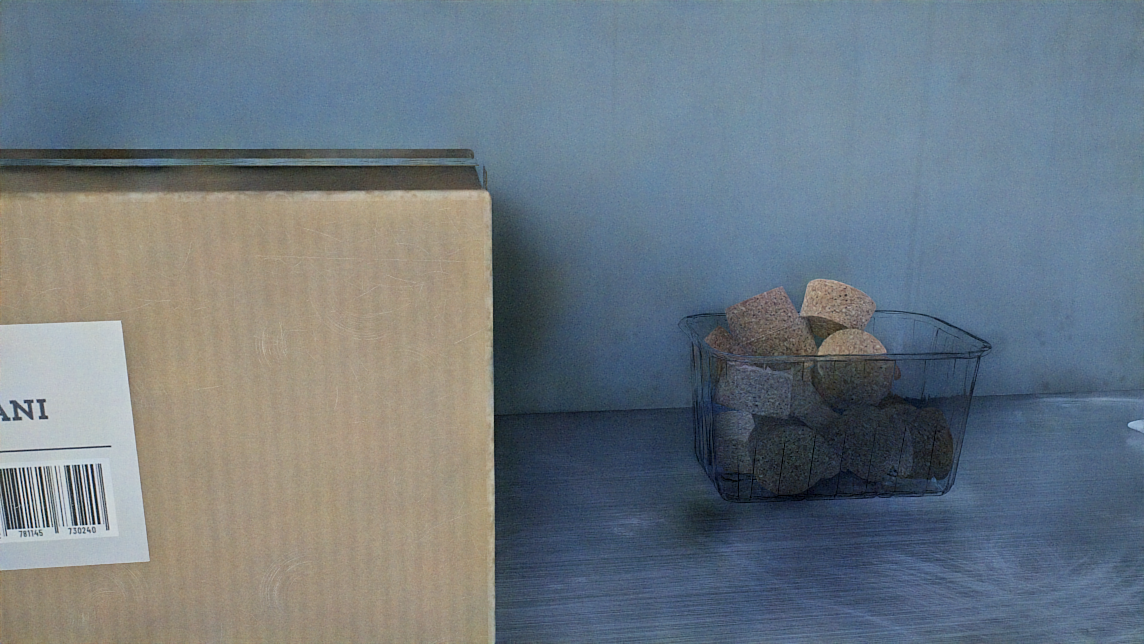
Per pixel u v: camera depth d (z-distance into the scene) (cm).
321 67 77.5
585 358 86.1
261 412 43.7
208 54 76.2
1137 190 89.8
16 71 74.5
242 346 42.9
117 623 45.3
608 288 84.9
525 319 84.5
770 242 86.0
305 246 42.4
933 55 84.3
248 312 42.7
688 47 81.2
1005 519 63.1
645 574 55.6
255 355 43.1
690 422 80.9
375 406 44.3
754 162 84.2
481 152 80.8
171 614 45.5
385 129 79.3
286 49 76.9
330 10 76.7
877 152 85.5
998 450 75.1
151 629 45.6
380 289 43.1
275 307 42.8
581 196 82.8
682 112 82.4
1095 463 72.6
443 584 46.7
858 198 86.3
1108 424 81.1
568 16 79.3
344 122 78.7
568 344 85.6
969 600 53.1
